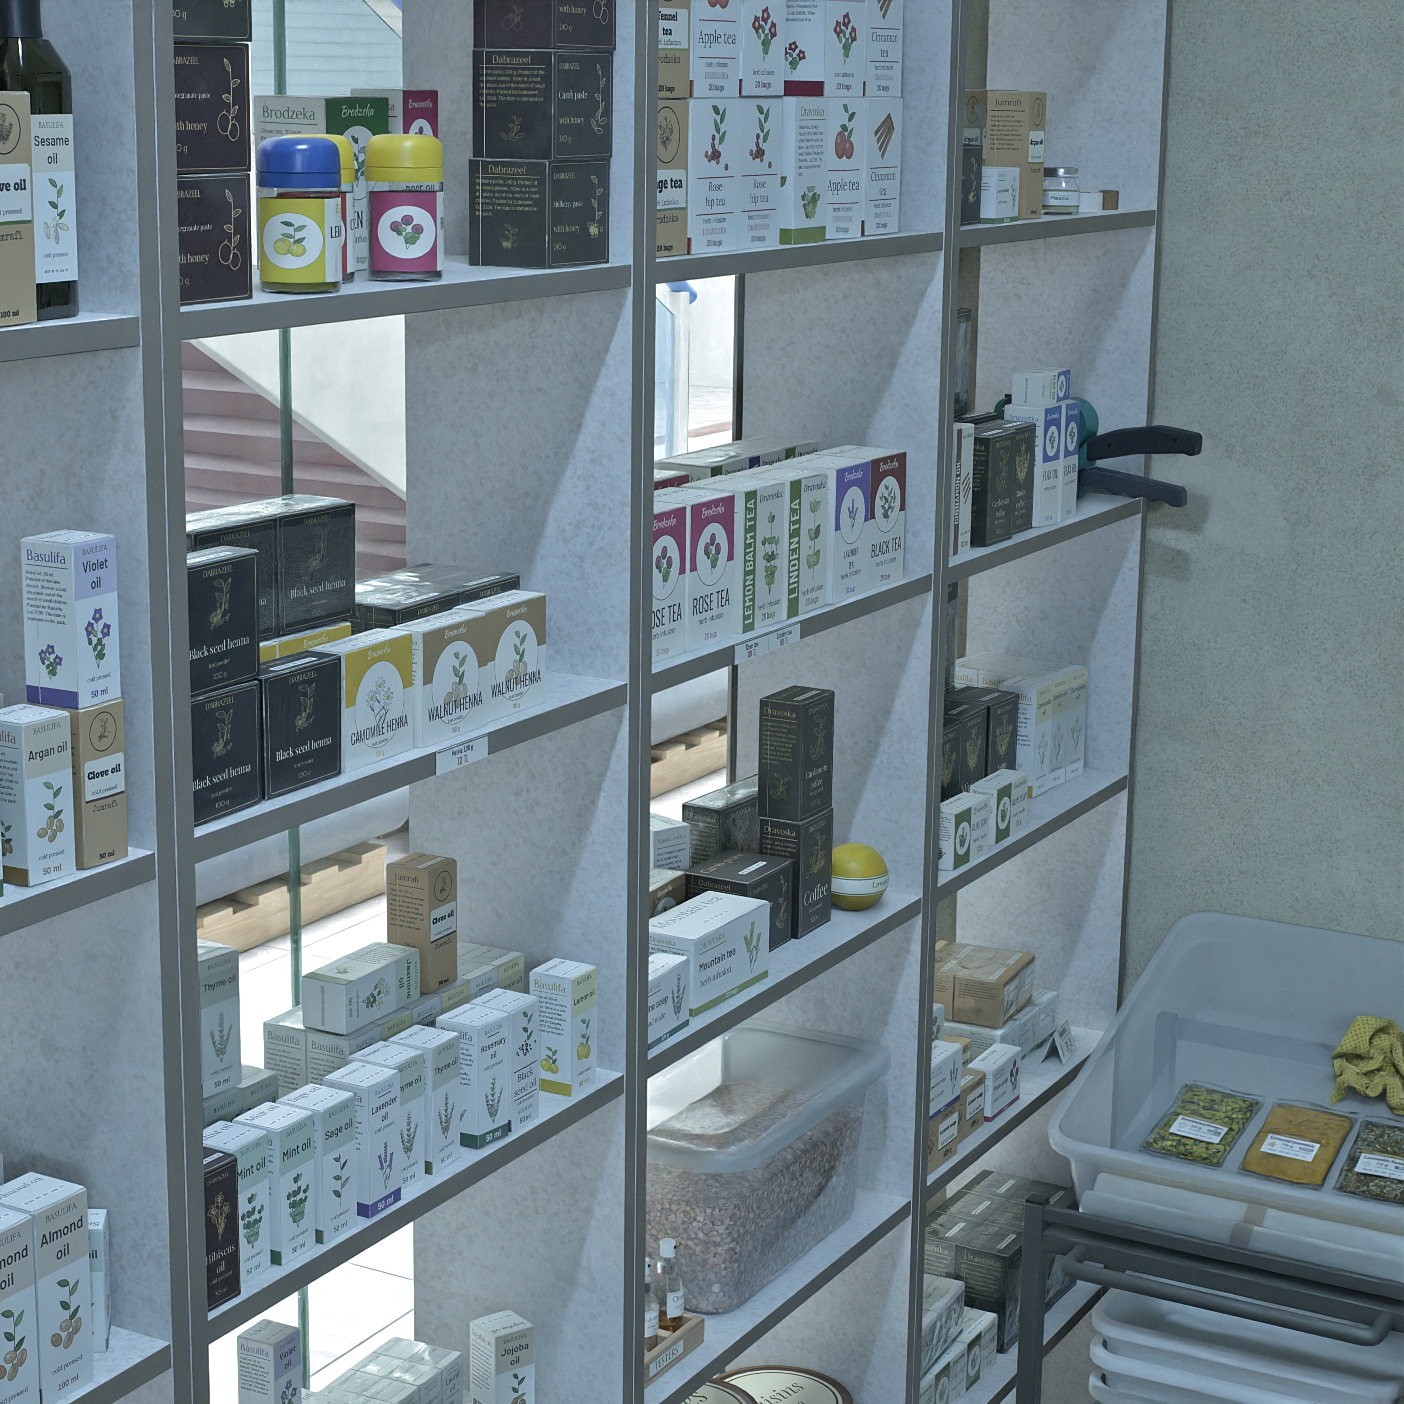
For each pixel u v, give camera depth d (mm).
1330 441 3128
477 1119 2100
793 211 2379
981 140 2923
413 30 2185
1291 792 3228
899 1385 2894
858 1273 2893
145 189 1626
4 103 1532
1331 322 3102
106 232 1637
